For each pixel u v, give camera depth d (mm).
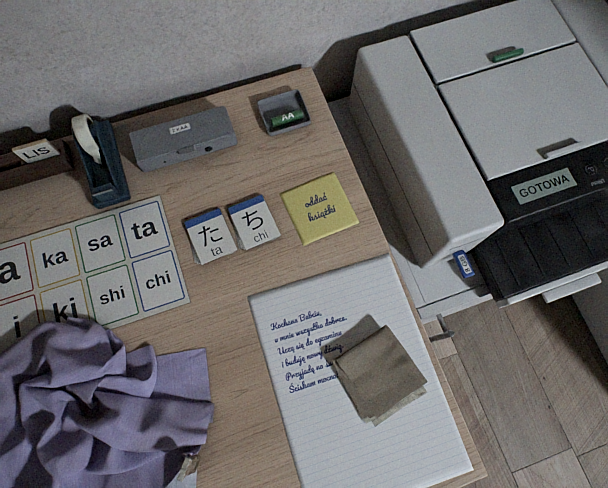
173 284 611
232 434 556
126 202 649
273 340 592
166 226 636
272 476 543
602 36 695
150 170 661
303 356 586
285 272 620
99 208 638
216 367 581
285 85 713
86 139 607
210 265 622
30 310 598
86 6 519
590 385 1287
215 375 577
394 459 550
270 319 600
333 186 660
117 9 536
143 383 550
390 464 548
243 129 688
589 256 700
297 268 622
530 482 1209
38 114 649
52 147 630
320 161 673
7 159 643
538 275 689
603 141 639
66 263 618
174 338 591
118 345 578
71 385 549
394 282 618
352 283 616
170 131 648
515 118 646
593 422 1257
